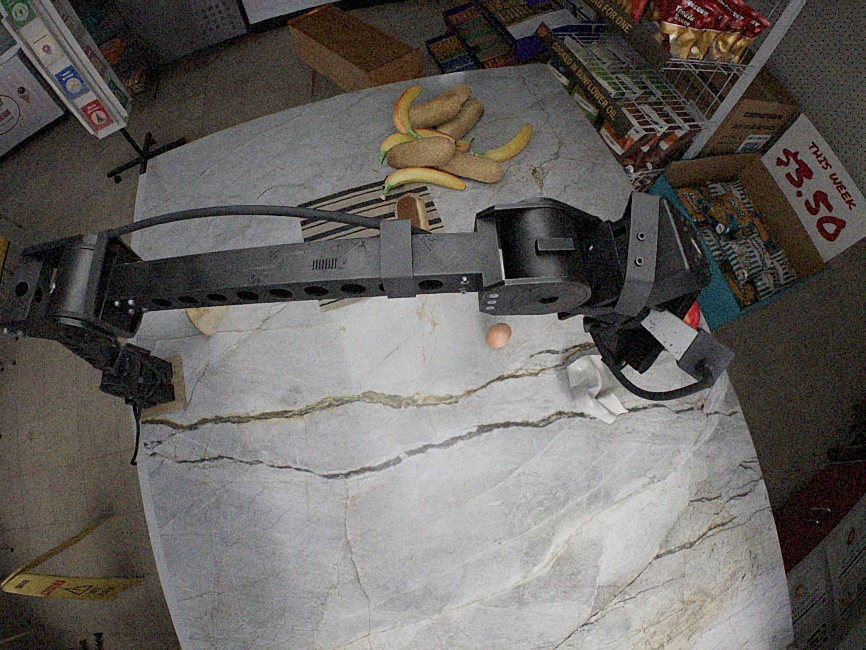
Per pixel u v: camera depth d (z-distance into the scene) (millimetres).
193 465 671
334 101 997
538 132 958
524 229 251
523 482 673
